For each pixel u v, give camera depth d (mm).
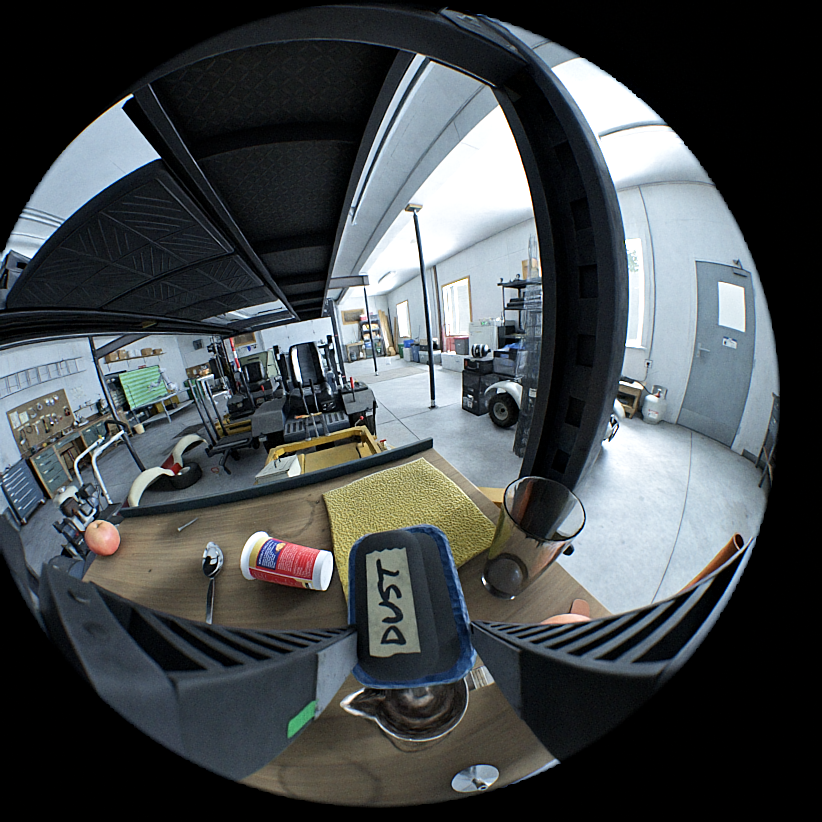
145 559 197
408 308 7366
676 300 794
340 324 8875
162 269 547
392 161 1310
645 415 1325
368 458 431
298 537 282
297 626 155
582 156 90
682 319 790
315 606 179
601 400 211
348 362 8903
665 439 990
